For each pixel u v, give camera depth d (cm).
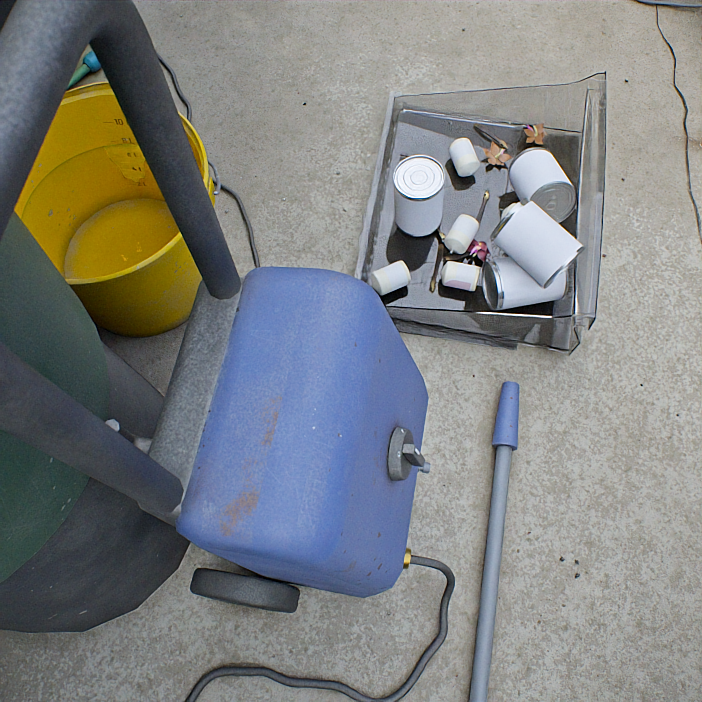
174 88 124.7
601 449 100.6
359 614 91.6
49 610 73.7
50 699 87.4
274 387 48.9
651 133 122.3
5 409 25.3
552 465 99.5
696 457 100.1
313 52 128.2
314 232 113.7
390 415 58.0
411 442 60.4
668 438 101.1
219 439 48.3
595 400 103.4
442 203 107.3
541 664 89.7
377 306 53.7
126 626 90.8
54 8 24.6
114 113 95.2
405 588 92.9
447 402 103.0
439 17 131.9
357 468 50.5
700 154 120.6
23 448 45.2
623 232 114.3
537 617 91.8
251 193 116.5
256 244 112.7
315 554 46.4
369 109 123.4
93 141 98.3
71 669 88.7
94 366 56.8
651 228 114.7
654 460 100.0
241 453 47.4
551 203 105.6
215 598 80.1
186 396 50.3
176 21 130.8
